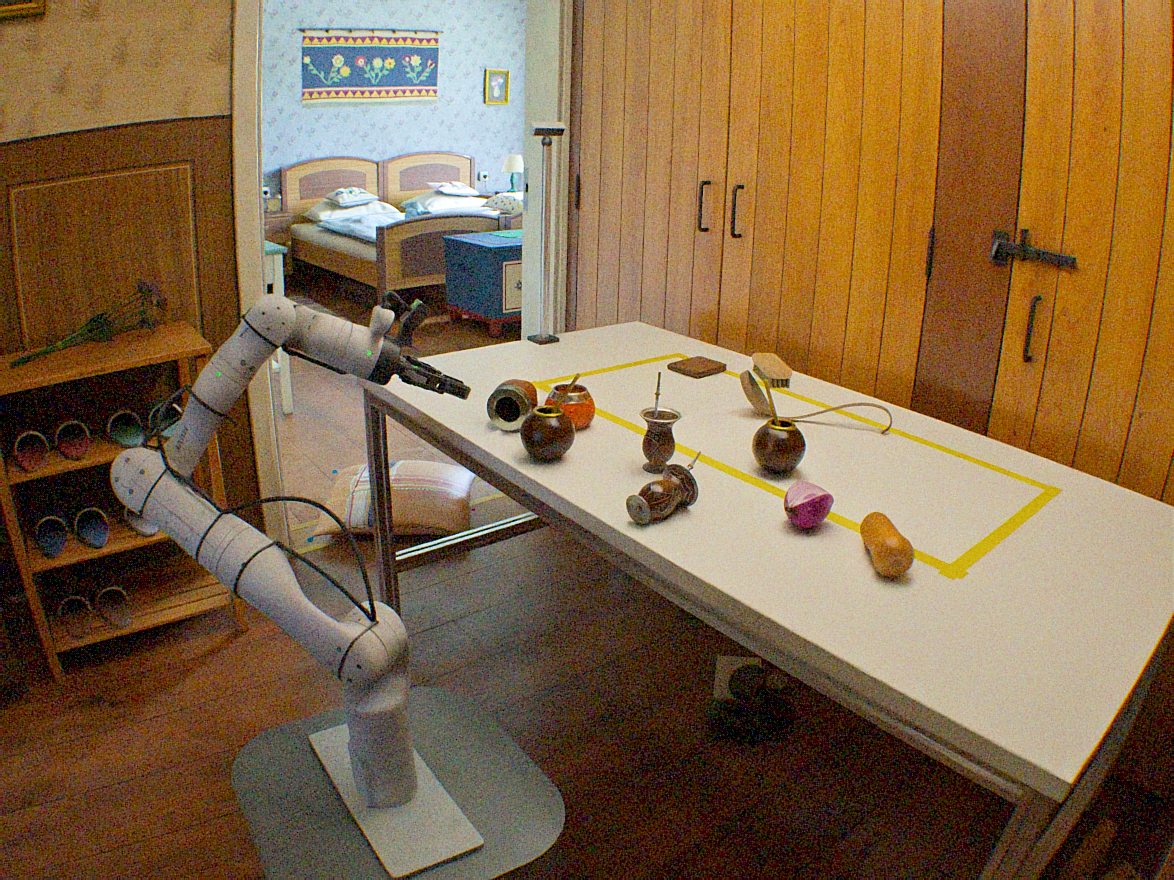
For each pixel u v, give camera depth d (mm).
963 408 1677
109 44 1645
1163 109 1158
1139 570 1000
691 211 2228
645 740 1705
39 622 1632
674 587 1107
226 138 1926
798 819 1458
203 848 1302
